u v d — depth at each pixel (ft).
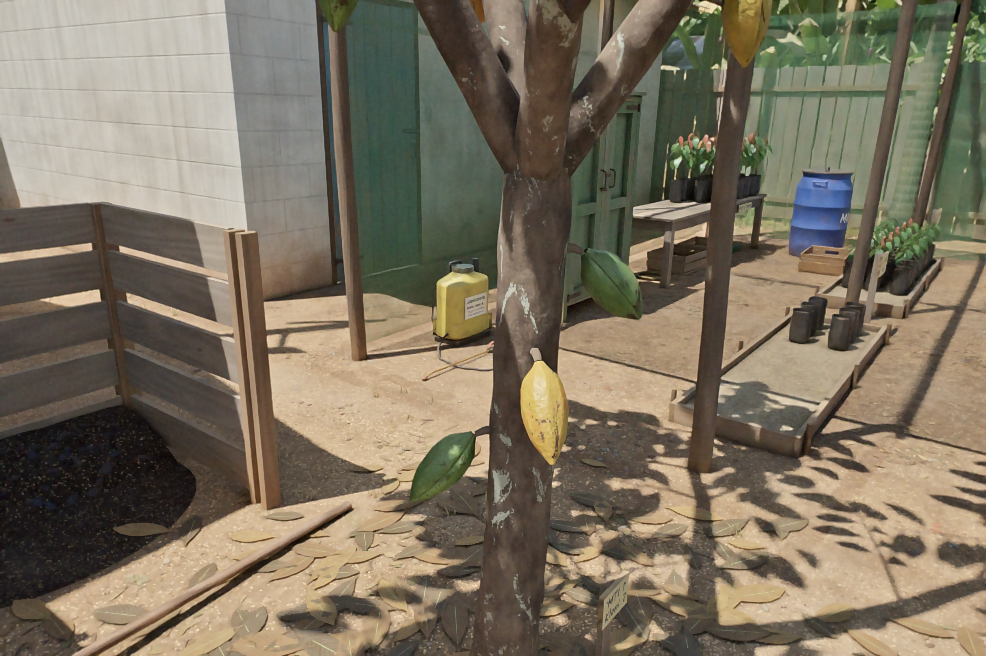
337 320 14.774
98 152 18.621
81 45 17.800
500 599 4.560
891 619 6.331
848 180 21.382
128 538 7.285
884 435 9.958
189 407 8.472
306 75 15.862
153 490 8.180
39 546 7.147
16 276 8.131
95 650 5.559
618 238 16.470
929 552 7.339
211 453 8.411
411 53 12.395
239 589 6.556
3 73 20.889
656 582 6.755
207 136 15.479
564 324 14.806
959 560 7.224
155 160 17.017
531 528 4.464
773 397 10.786
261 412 7.490
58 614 6.198
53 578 6.676
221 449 8.241
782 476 8.778
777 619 6.310
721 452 9.358
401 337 13.764
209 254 7.403
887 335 13.822
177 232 7.684
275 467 7.792
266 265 15.995
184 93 15.613
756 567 7.016
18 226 8.049
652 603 6.468
